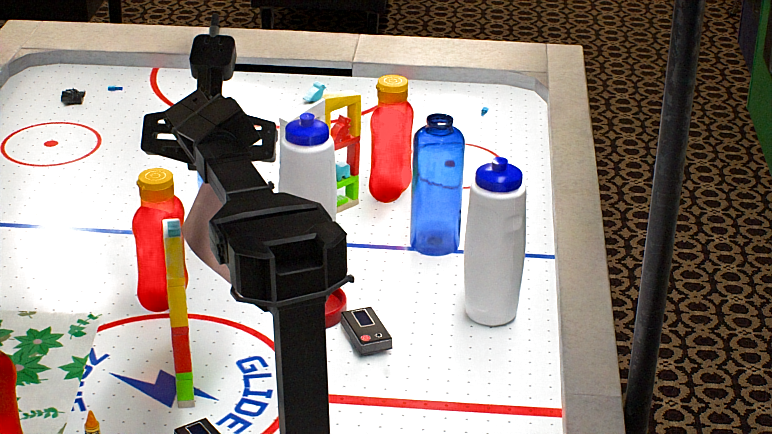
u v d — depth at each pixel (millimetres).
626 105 4335
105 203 2130
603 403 1662
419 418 1679
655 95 4408
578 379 1704
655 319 1602
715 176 3927
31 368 1748
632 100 4369
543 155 2303
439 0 5109
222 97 1415
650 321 1602
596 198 2113
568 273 1921
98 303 1885
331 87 2525
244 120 1370
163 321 1850
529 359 1792
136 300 1894
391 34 4806
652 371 1640
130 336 1818
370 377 1751
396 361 1782
